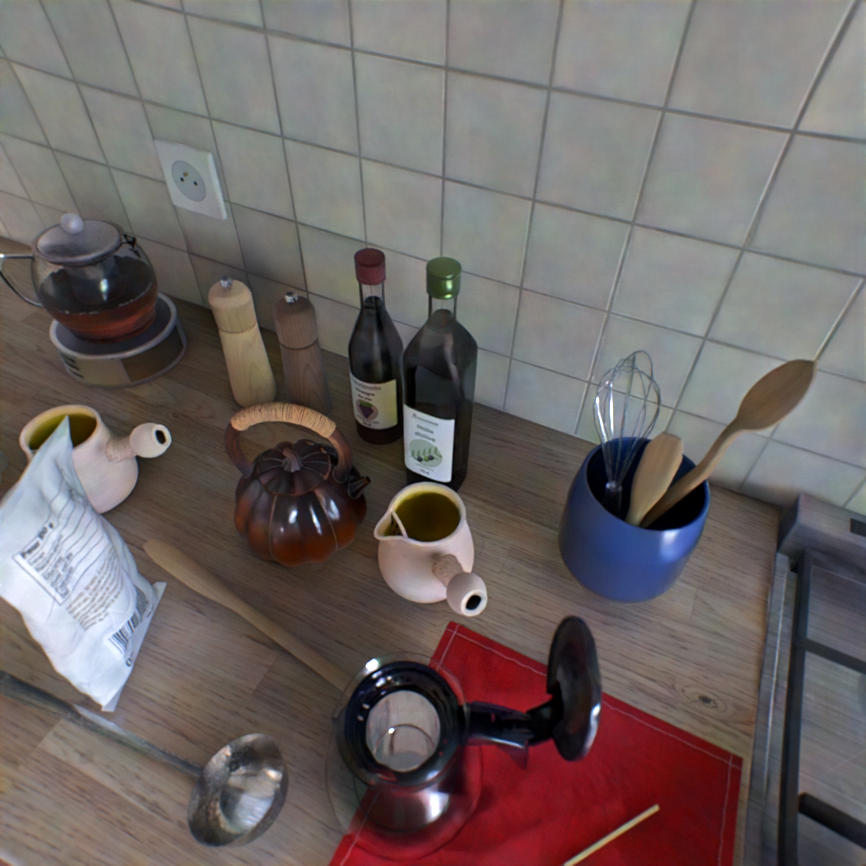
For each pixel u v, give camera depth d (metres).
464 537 0.610
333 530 0.631
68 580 0.487
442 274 0.537
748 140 0.518
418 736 0.526
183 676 0.590
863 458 0.660
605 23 0.509
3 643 0.609
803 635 0.620
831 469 0.684
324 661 0.595
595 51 0.524
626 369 0.713
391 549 0.605
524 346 0.755
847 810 0.554
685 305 0.633
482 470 0.768
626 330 0.680
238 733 0.557
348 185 0.717
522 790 0.532
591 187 0.597
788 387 0.502
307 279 0.844
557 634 0.439
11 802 0.523
